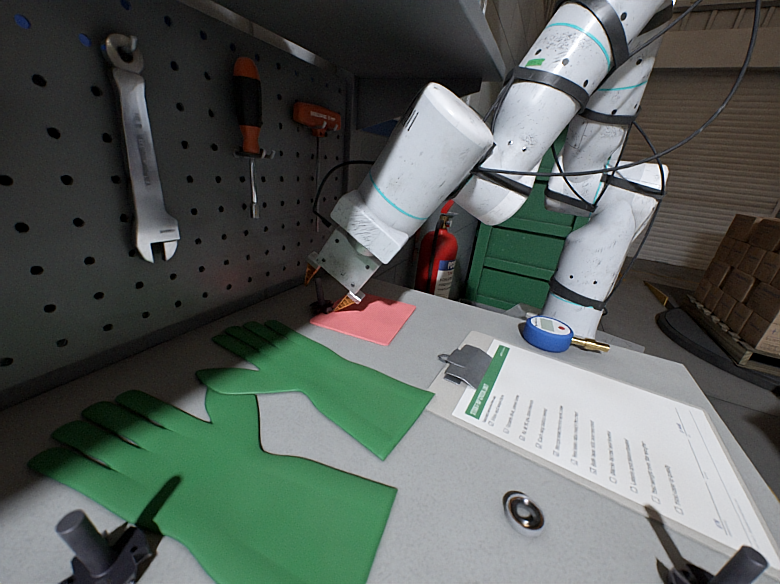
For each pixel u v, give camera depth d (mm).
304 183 556
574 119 601
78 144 284
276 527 236
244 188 450
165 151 348
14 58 240
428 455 311
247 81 378
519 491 286
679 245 5304
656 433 366
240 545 222
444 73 503
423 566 225
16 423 297
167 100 337
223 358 417
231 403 342
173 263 388
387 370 429
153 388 355
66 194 285
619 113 550
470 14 307
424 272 1215
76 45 267
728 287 2642
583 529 260
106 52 275
